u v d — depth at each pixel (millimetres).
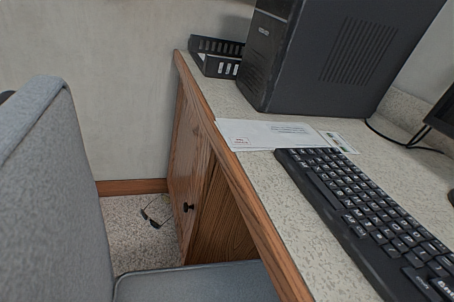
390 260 296
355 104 674
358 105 680
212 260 931
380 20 539
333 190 377
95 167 1119
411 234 335
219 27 914
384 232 326
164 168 1244
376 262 289
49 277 186
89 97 927
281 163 436
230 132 490
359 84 634
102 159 1105
